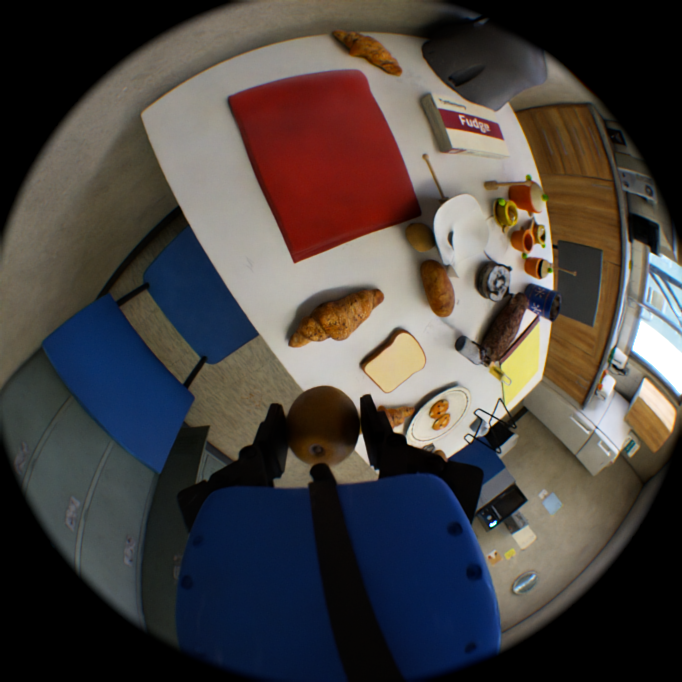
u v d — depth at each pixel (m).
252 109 0.175
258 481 0.079
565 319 1.262
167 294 0.505
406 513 0.054
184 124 0.159
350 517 0.055
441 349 0.440
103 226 0.332
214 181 0.224
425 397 0.493
